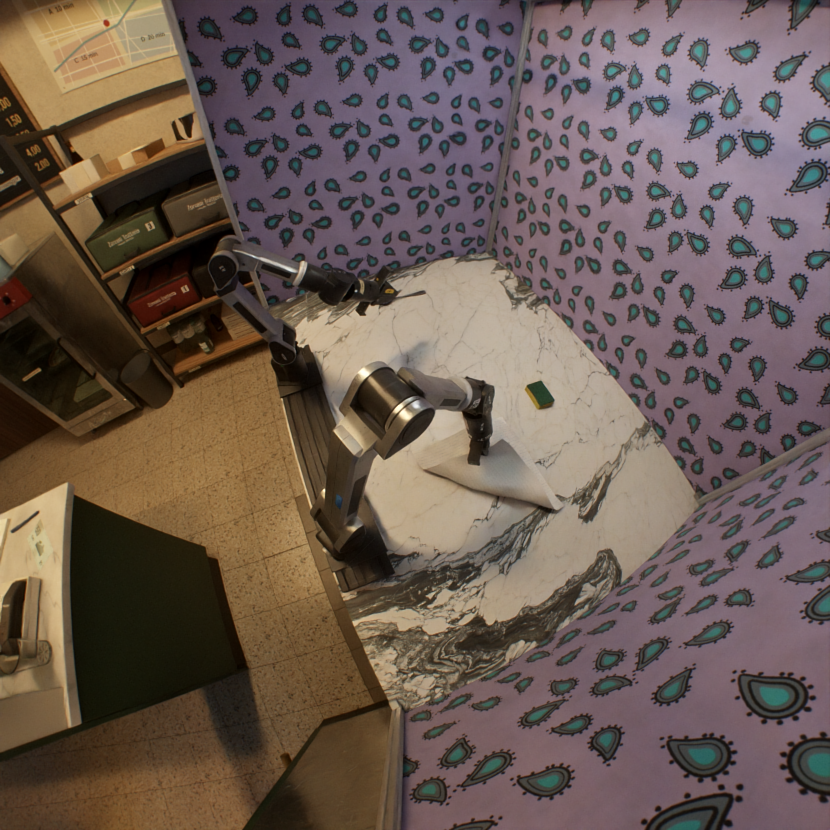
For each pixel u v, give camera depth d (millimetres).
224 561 1310
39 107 539
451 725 359
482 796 178
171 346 2038
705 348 593
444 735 334
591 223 775
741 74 234
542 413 870
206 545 1343
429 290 1154
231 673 915
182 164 1140
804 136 210
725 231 427
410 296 1131
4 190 655
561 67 531
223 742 833
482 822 145
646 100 415
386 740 639
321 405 831
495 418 858
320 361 956
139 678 507
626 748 157
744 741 94
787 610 161
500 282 1204
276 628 1167
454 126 786
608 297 847
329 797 401
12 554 429
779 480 399
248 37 381
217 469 1568
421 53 548
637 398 879
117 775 629
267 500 1494
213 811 638
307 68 500
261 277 999
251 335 1924
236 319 1780
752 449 524
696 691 167
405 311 1084
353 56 510
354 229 1008
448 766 250
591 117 564
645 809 95
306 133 658
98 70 575
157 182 1137
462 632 577
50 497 530
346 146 740
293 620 1195
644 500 726
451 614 598
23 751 181
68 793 514
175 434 1673
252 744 850
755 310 433
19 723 200
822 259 270
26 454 1503
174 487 1492
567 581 628
